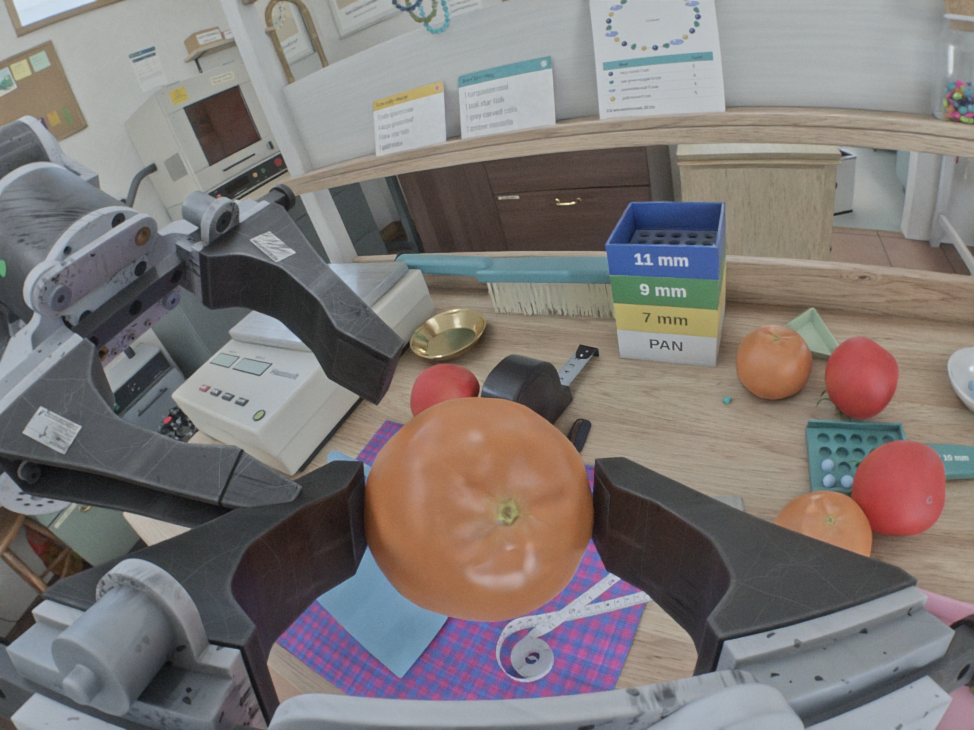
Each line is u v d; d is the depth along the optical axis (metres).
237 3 0.451
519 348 0.496
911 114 0.259
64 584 0.054
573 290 0.507
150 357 1.623
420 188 2.240
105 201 0.117
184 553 0.072
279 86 0.539
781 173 1.161
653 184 1.781
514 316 0.547
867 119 0.239
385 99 0.489
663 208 0.414
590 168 1.787
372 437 0.443
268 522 0.088
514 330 0.525
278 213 0.163
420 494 0.103
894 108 0.267
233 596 0.065
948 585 0.186
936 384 0.297
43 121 1.253
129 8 1.429
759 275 0.426
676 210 0.409
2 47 1.001
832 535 0.204
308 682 0.260
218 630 0.054
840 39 0.258
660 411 0.376
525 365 0.364
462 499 0.103
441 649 0.264
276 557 0.087
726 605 0.061
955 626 0.051
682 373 0.403
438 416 0.118
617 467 0.123
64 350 0.096
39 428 0.080
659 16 0.306
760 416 0.340
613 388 0.413
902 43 0.232
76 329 0.108
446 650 0.263
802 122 0.266
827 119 0.255
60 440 0.081
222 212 0.140
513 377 0.357
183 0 1.645
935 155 1.423
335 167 0.499
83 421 0.087
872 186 2.199
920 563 0.206
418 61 0.442
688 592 0.088
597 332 0.482
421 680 0.249
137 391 1.578
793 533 0.079
